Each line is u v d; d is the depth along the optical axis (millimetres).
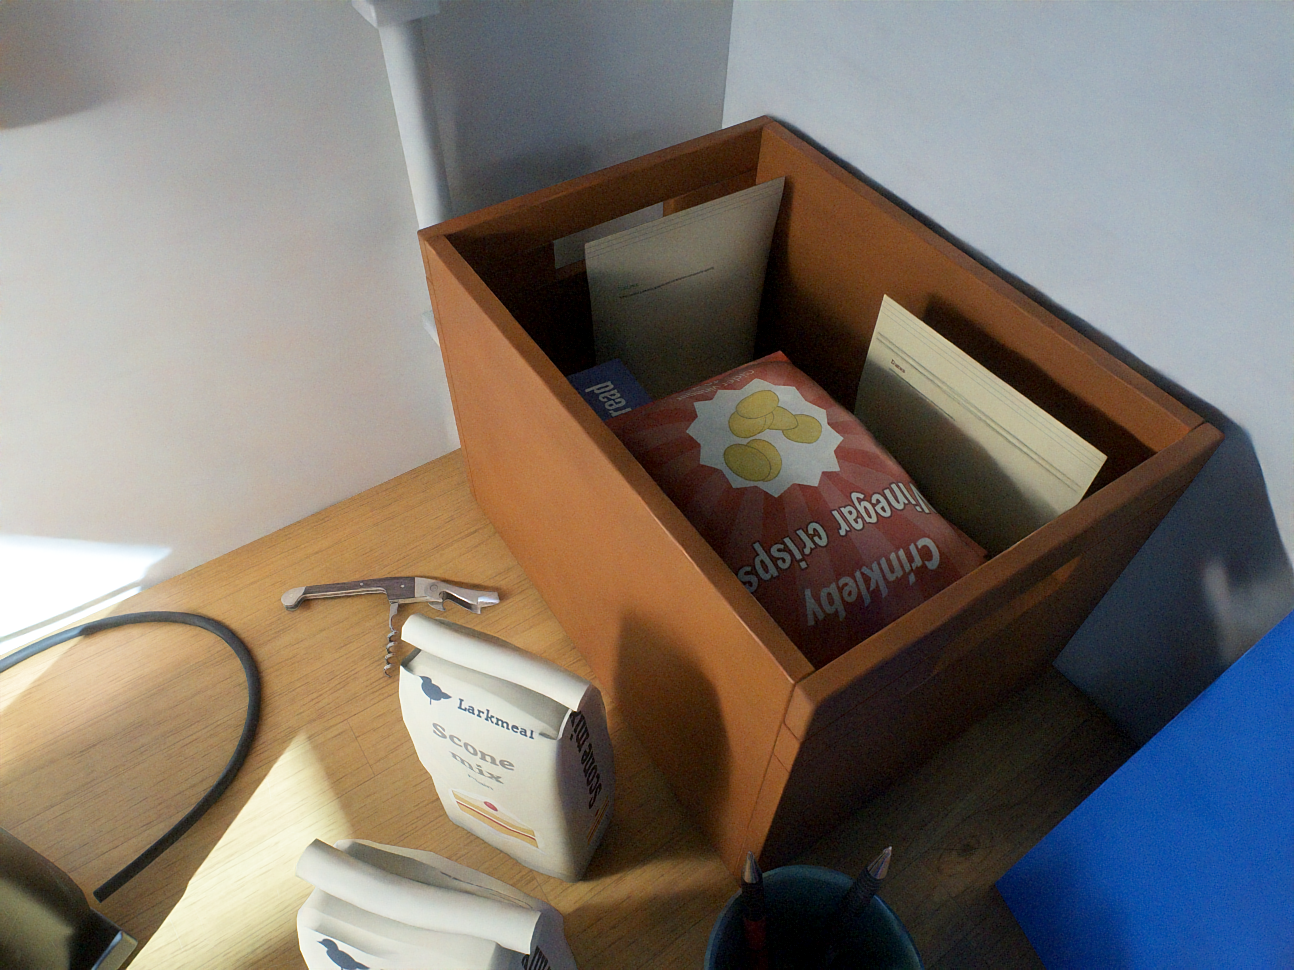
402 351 592
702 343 583
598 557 448
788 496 403
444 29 468
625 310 538
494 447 534
